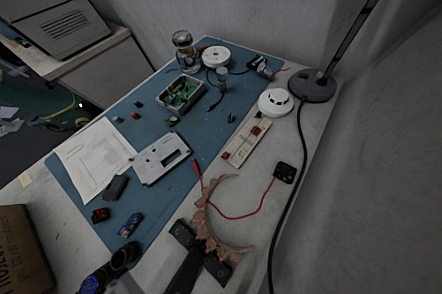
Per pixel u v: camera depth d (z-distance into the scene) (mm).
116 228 202
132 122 295
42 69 589
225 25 410
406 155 117
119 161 253
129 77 869
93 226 205
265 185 221
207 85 338
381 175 126
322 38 302
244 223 198
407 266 81
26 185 243
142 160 240
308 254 149
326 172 205
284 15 308
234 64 371
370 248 102
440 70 133
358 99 243
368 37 261
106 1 667
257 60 349
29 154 1284
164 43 670
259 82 332
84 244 196
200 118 290
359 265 102
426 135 112
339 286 106
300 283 138
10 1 438
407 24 224
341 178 170
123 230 193
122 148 265
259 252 181
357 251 108
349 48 289
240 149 244
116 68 781
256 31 372
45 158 267
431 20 188
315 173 231
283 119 279
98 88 759
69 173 247
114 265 166
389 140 140
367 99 218
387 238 96
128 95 336
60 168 253
